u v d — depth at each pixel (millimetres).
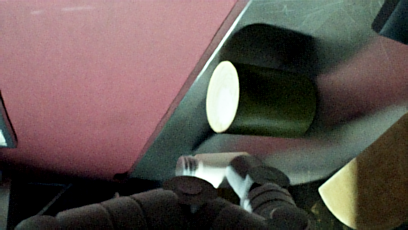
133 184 974
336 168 304
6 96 502
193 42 402
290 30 346
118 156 799
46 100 522
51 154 770
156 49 412
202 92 472
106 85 489
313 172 337
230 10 349
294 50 381
